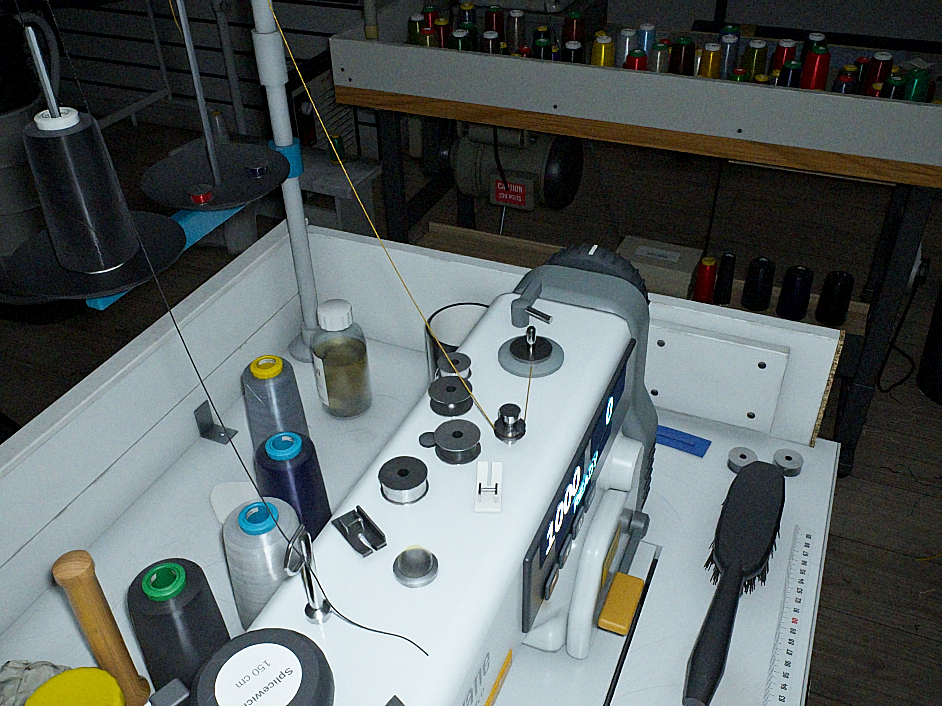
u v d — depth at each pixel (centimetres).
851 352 171.7
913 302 236.2
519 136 180.8
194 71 68.5
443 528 44.0
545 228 274.7
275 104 78.9
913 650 150.1
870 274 200.8
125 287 59.6
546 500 46.9
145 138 341.3
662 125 153.4
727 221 275.5
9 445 64.6
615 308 61.3
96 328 235.6
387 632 38.9
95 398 69.6
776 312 179.1
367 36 171.3
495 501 45.0
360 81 173.2
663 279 181.5
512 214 282.8
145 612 55.3
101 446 72.2
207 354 82.6
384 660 38.0
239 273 83.8
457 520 44.5
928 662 148.2
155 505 77.3
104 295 60.0
